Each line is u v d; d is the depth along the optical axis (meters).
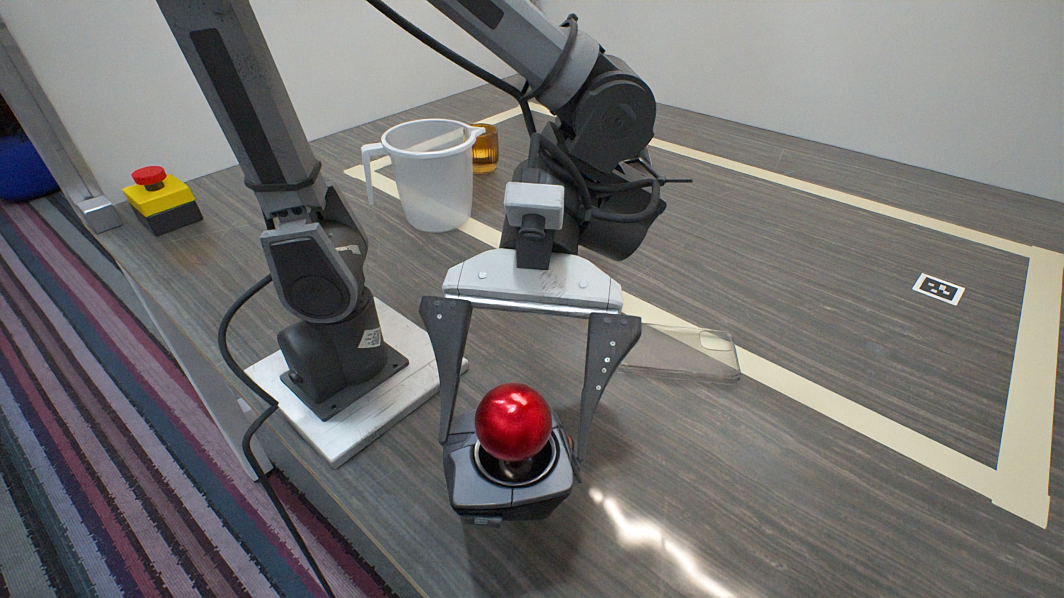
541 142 0.344
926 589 0.371
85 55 0.718
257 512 1.164
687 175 0.892
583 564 0.385
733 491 0.431
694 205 0.810
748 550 0.393
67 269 1.899
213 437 1.322
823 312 0.608
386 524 0.410
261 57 0.336
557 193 0.315
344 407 0.481
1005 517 0.412
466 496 0.293
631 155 0.375
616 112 0.353
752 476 0.441
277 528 1.135
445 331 0.357
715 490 0.431
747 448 0.463
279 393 0.497
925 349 0.560
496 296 0.371
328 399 0.484
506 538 0.400
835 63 0.923
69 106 0.728
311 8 0.913
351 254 0.434
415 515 0.415
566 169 0.361
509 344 0.568
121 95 0.766
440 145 0.760
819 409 0.497
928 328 0.586
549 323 0.595
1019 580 0.375
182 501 1.185
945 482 0.436
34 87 0.665
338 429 0.464
